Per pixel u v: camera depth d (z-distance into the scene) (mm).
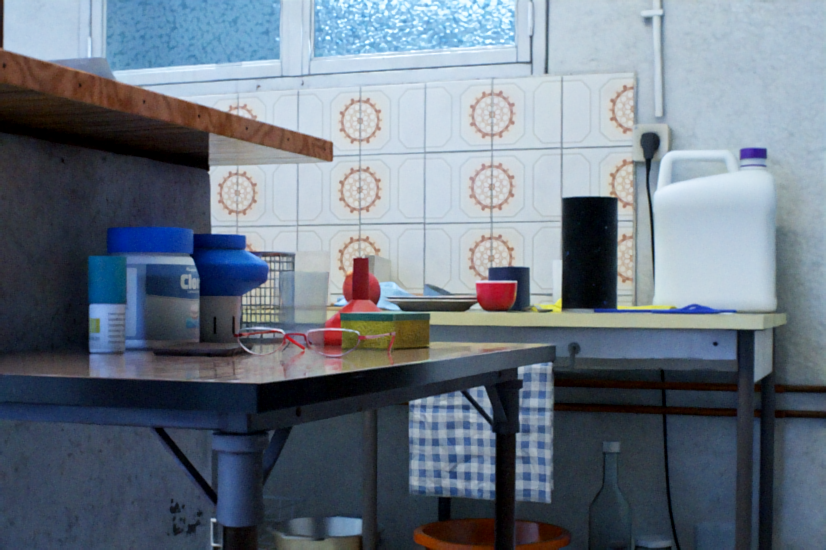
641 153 2677
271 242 3020
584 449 2774
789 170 2618
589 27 2760
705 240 2444
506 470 1547
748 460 2160
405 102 2899
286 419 966
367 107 2931
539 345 1549
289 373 954
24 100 1172
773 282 2444
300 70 2991
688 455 2696
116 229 1367
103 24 3191
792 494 2622
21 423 1348
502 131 2820
